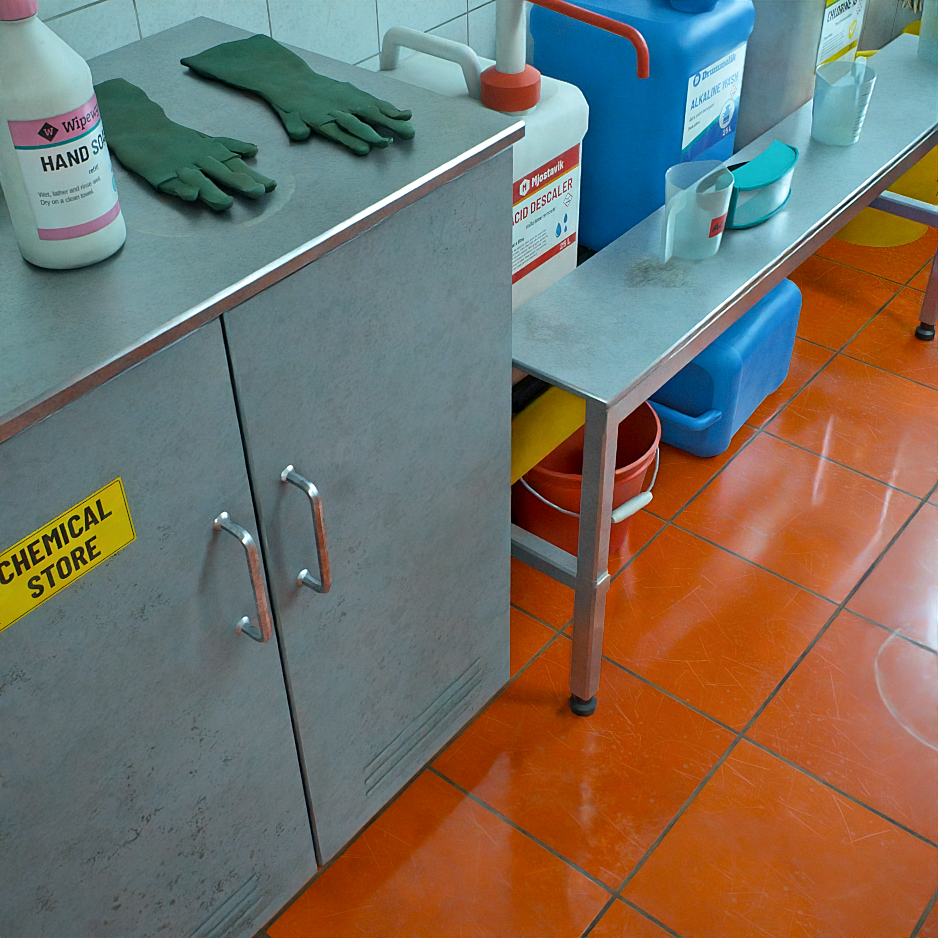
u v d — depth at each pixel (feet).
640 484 6.647
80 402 3.062
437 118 4.064
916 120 6.633
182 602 3.694
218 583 3.795
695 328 5.148
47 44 3.053
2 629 3.160
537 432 5.931
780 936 5.155
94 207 3.282
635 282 5.420
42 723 3.423
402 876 5.395
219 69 4.320
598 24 4.649
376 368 3.996
